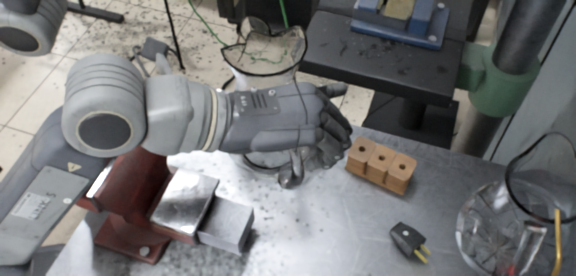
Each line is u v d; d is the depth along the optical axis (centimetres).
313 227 75.1
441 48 90.1
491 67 91.6
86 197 70.7
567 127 92.9
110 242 72.2
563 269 71.3
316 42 91.0
